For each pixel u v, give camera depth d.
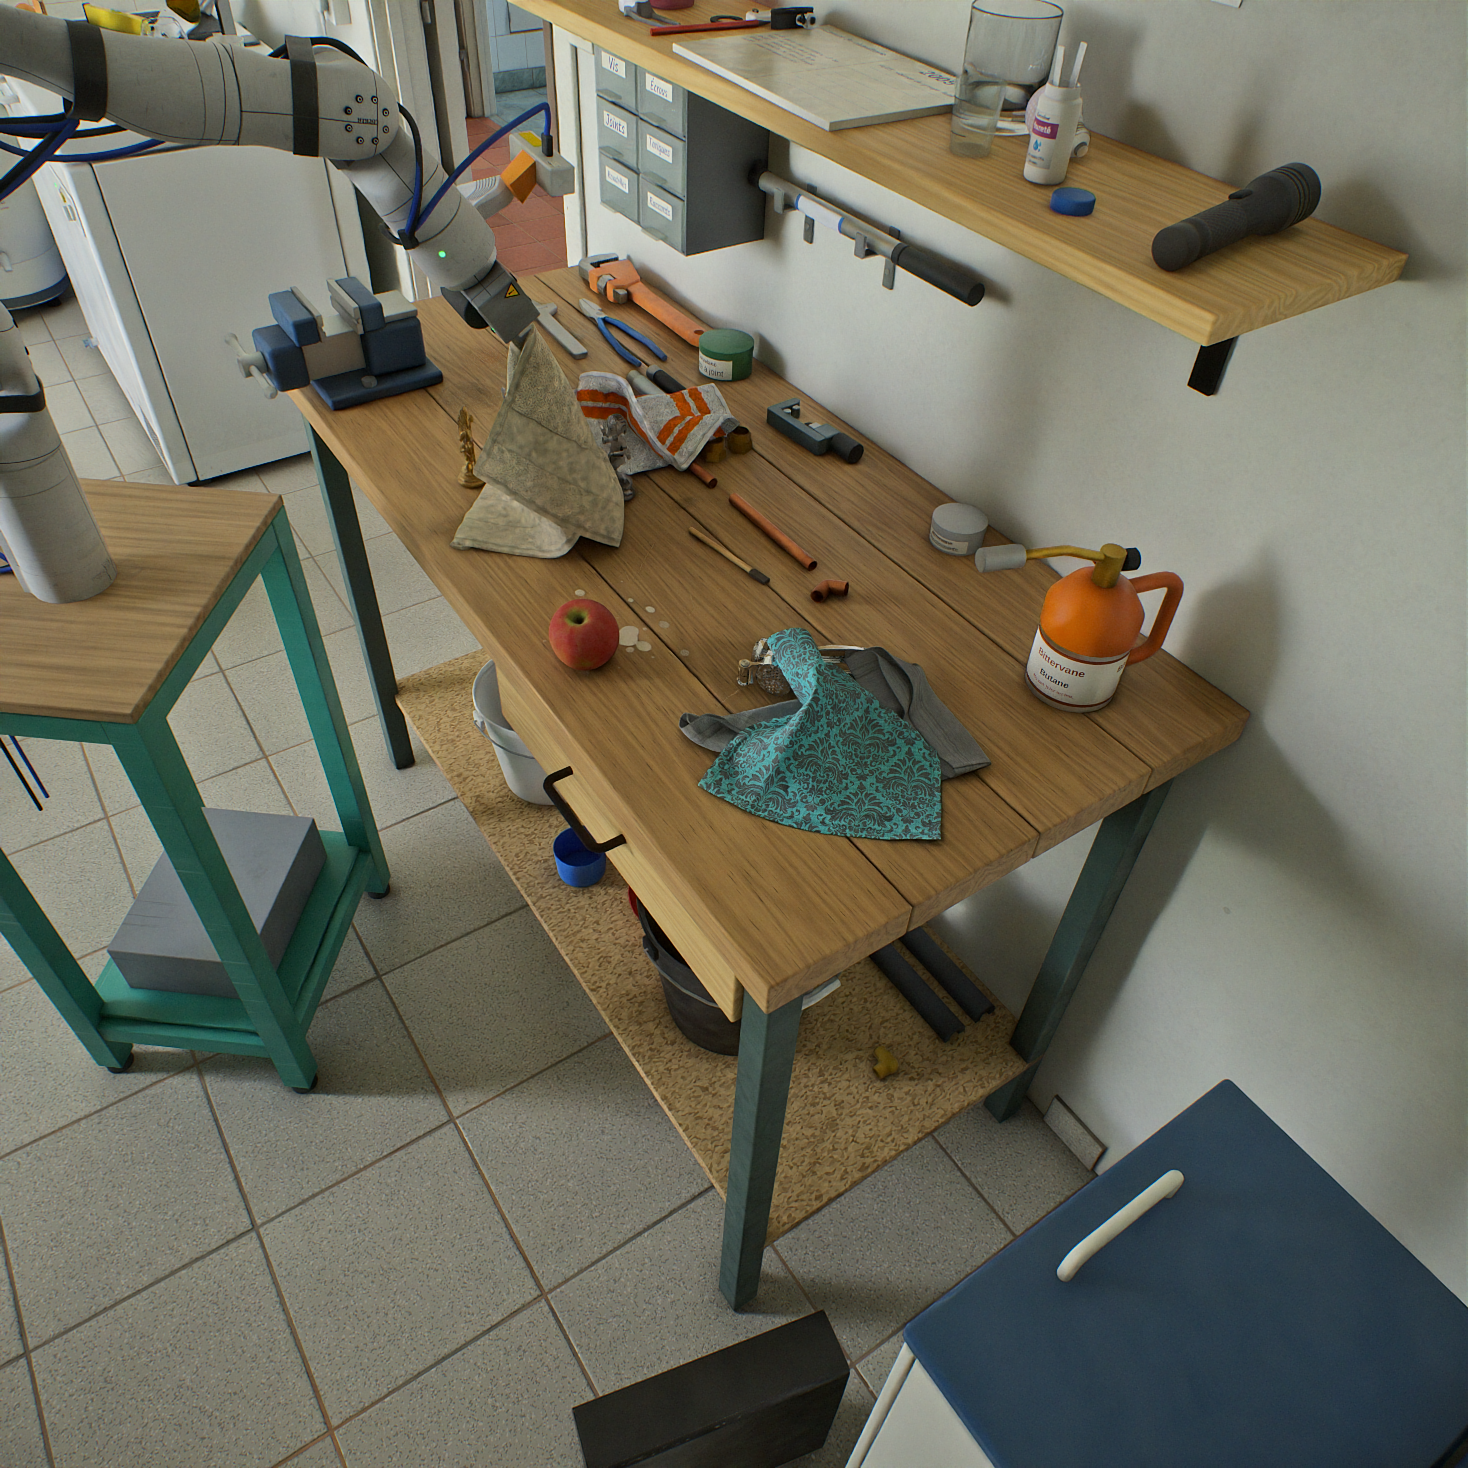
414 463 1.388
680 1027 1.596
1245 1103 0.814
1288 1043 1.246
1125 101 0.984
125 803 2.124
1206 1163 0.781
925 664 1.150
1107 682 1.082
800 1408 1.209
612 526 1.253
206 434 2.794
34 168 0.821
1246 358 0.980
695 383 1.559
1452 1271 1.168
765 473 1.399
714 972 1.028
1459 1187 1.120
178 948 1.608
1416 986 1.075
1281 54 0.859
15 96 2.490
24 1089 1.708
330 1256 1.552
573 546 1.279
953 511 1.295
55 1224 1.567
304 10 2.687
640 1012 1.630
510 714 1.292
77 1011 1.600
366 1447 1.390
